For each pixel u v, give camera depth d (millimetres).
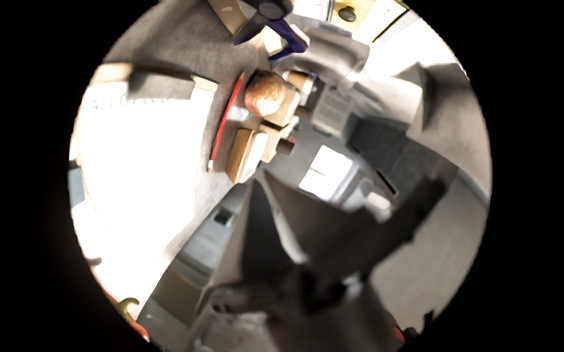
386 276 936
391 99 668
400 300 503
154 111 66
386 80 477
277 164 2961
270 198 3444
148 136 71
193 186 179
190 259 825
